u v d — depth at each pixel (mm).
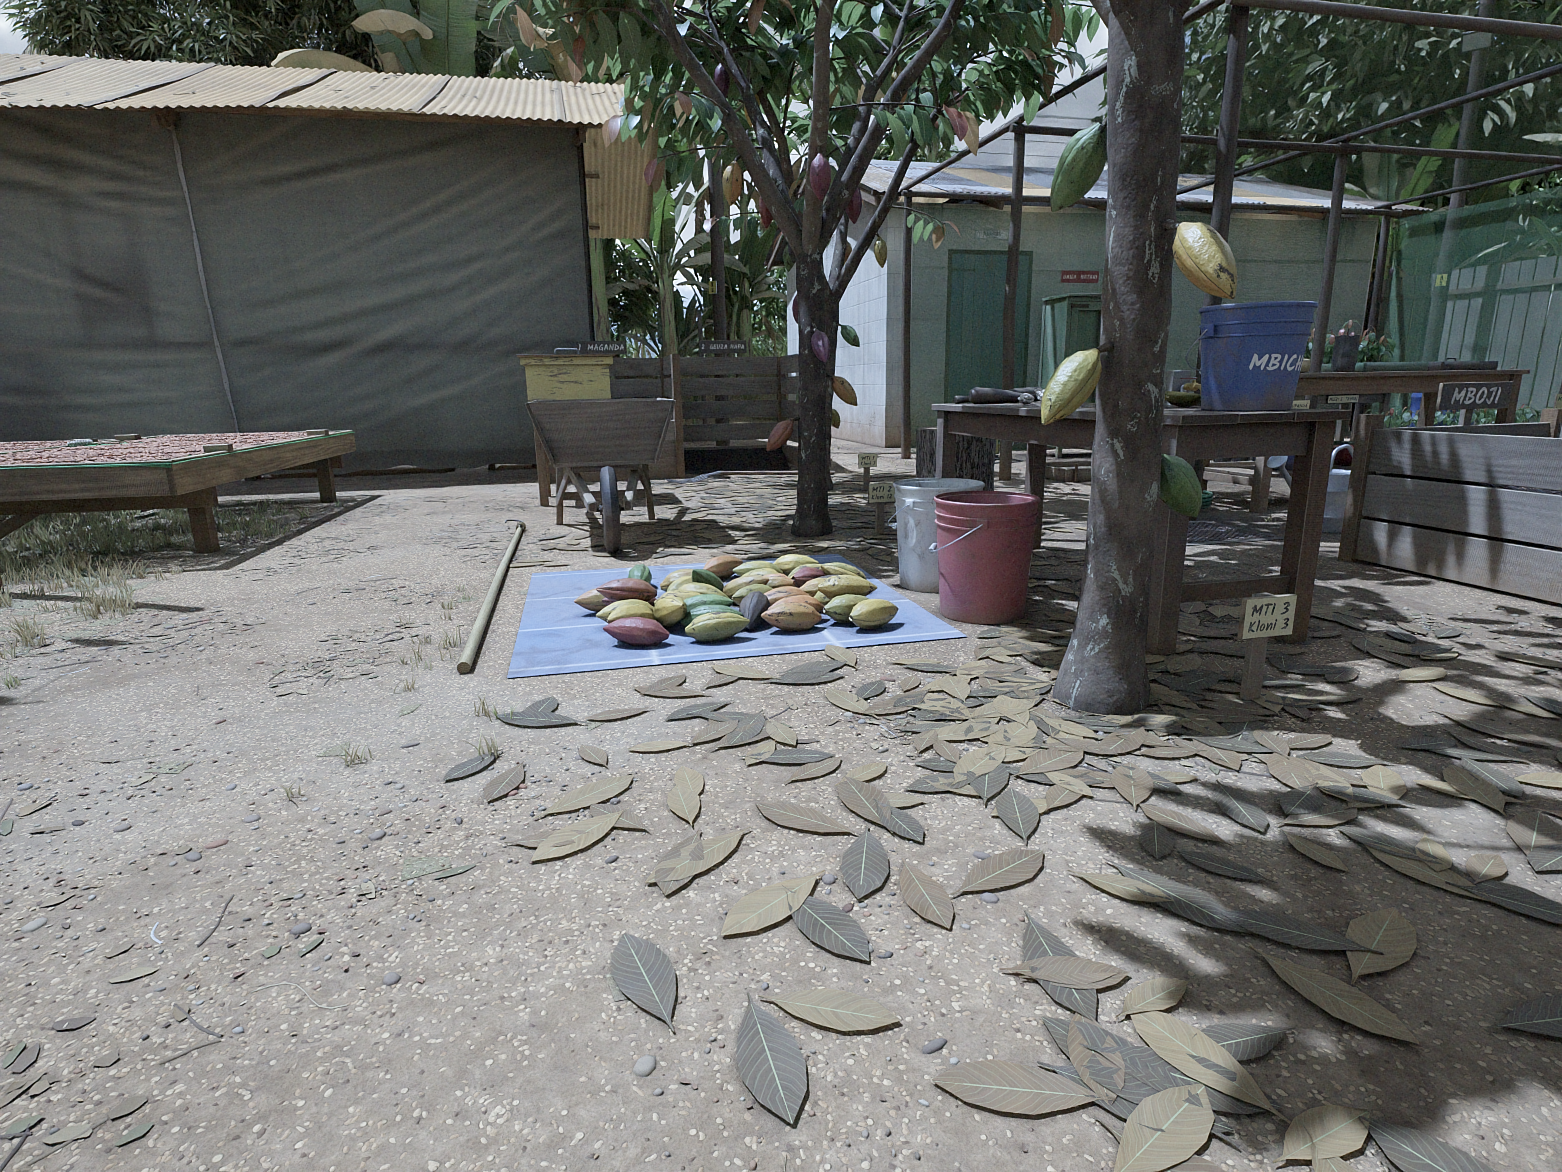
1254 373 2098
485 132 6829
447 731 1785
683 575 2859
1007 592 2475
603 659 2228
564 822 1402
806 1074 882
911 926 1118
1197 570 3155
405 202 6797
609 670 2153
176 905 1193
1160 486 1797
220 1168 786
